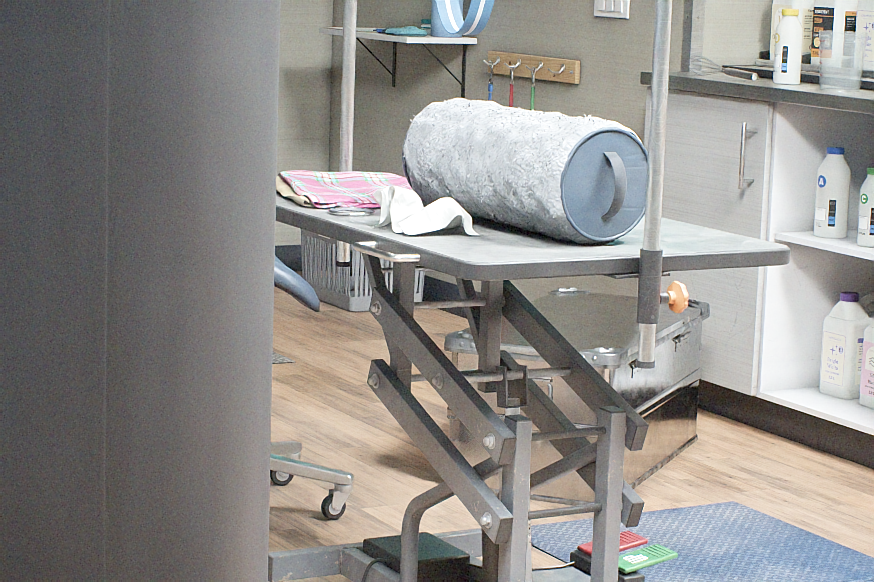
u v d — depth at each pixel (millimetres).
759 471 4966
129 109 1708
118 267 1725
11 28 1659
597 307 5127
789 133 5237
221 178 1791
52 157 1685
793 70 5291
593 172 3176
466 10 6828
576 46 6252
